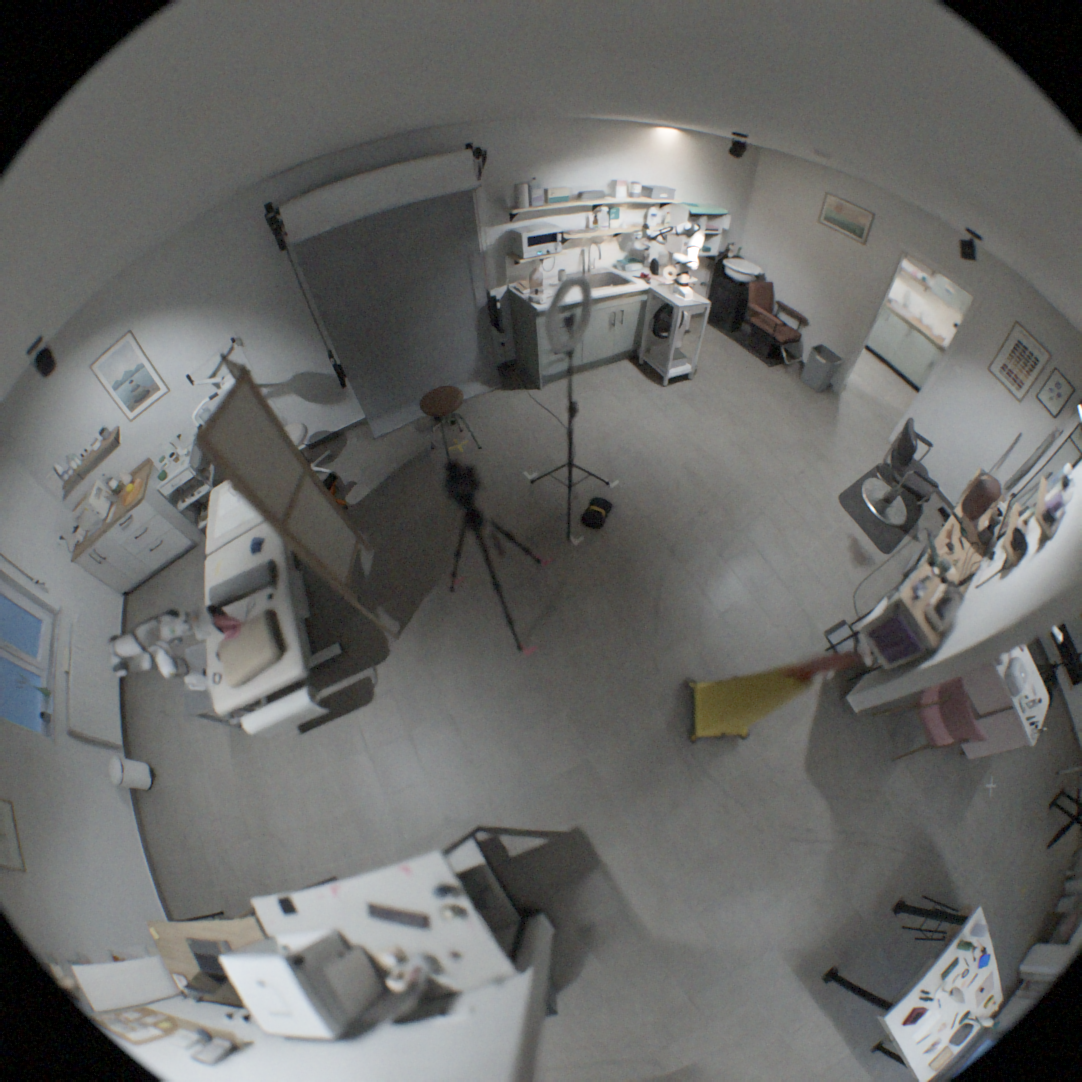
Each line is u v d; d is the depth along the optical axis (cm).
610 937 143.4
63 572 163.7
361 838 172.8
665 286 310.9
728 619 241.6
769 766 190.5
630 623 243.3
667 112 100.3
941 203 60.8
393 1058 38.0
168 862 132.3
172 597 254.9
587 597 253.5
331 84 20.0
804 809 173.0
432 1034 53.5
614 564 265.5
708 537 274.6
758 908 143.2
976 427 223.3
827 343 351.1
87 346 123.4
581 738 207.7
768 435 331.1
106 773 135.5
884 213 195.6
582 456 317.5
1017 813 116.9
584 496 296.0
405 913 99.9
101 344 133.1
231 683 147.2
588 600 252.4
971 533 177.6
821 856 154.3
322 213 164.2
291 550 271.2
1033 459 158.7
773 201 295.0
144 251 110.2
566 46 21.6
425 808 185.7
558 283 316.1
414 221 209.4
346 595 179.3
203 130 13.8
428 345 301.3
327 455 326.1
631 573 261.5
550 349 331.8
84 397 145.0
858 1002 77.3
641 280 321.3
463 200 211.9
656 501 292.2
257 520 208.6
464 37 15.9
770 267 360.0
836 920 126.2
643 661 230.3
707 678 222.4
